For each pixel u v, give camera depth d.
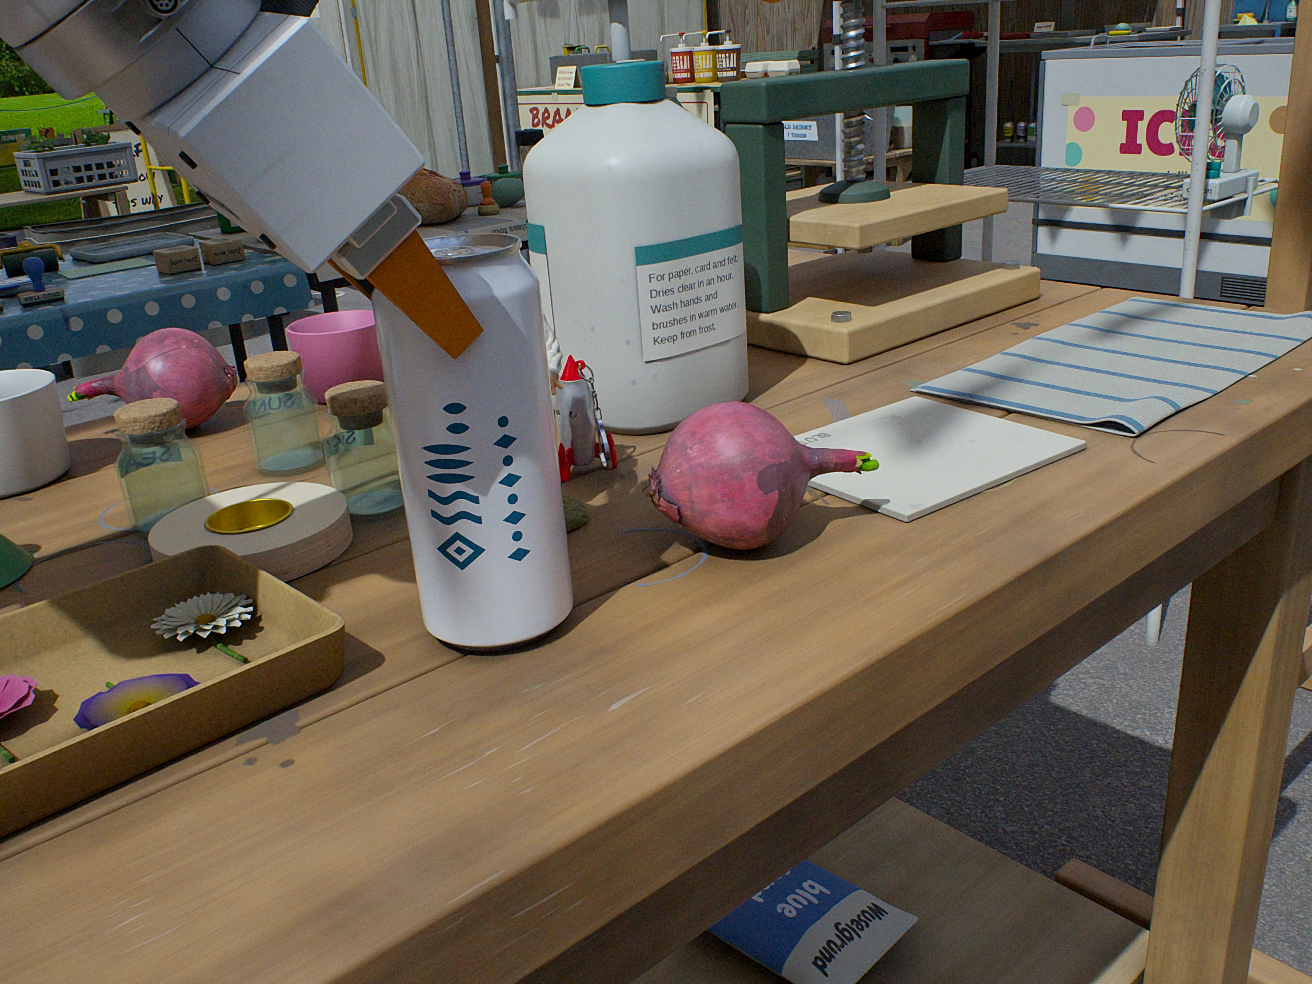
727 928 1.131
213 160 0.332
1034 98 7.331
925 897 1.203
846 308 0.897
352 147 0.352
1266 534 0.864
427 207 2.268
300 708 0.456
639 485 0.655
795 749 0.441
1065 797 1.618
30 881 0.367
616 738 0.421
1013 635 0.534
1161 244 4.115
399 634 0.508
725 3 9.424
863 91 0.901
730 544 0.545
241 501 0.621
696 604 0.515
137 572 0.524
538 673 0.469
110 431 0.827
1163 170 4.029
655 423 0.729
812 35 8.848
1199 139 1.670
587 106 0.713
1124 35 6.232
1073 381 0.769
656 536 0.587
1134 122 4.056
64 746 0.391
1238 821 0.953
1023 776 1.670
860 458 0.563
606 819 0.381
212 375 0.789
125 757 0.409
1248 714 0.918
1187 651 0.943
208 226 4.427
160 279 1.946
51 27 0.332
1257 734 0.918
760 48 9.284
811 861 1.268
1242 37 6.127
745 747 0.421
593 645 0.487
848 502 0.611
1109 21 7.103
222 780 0.413
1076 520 0.570
